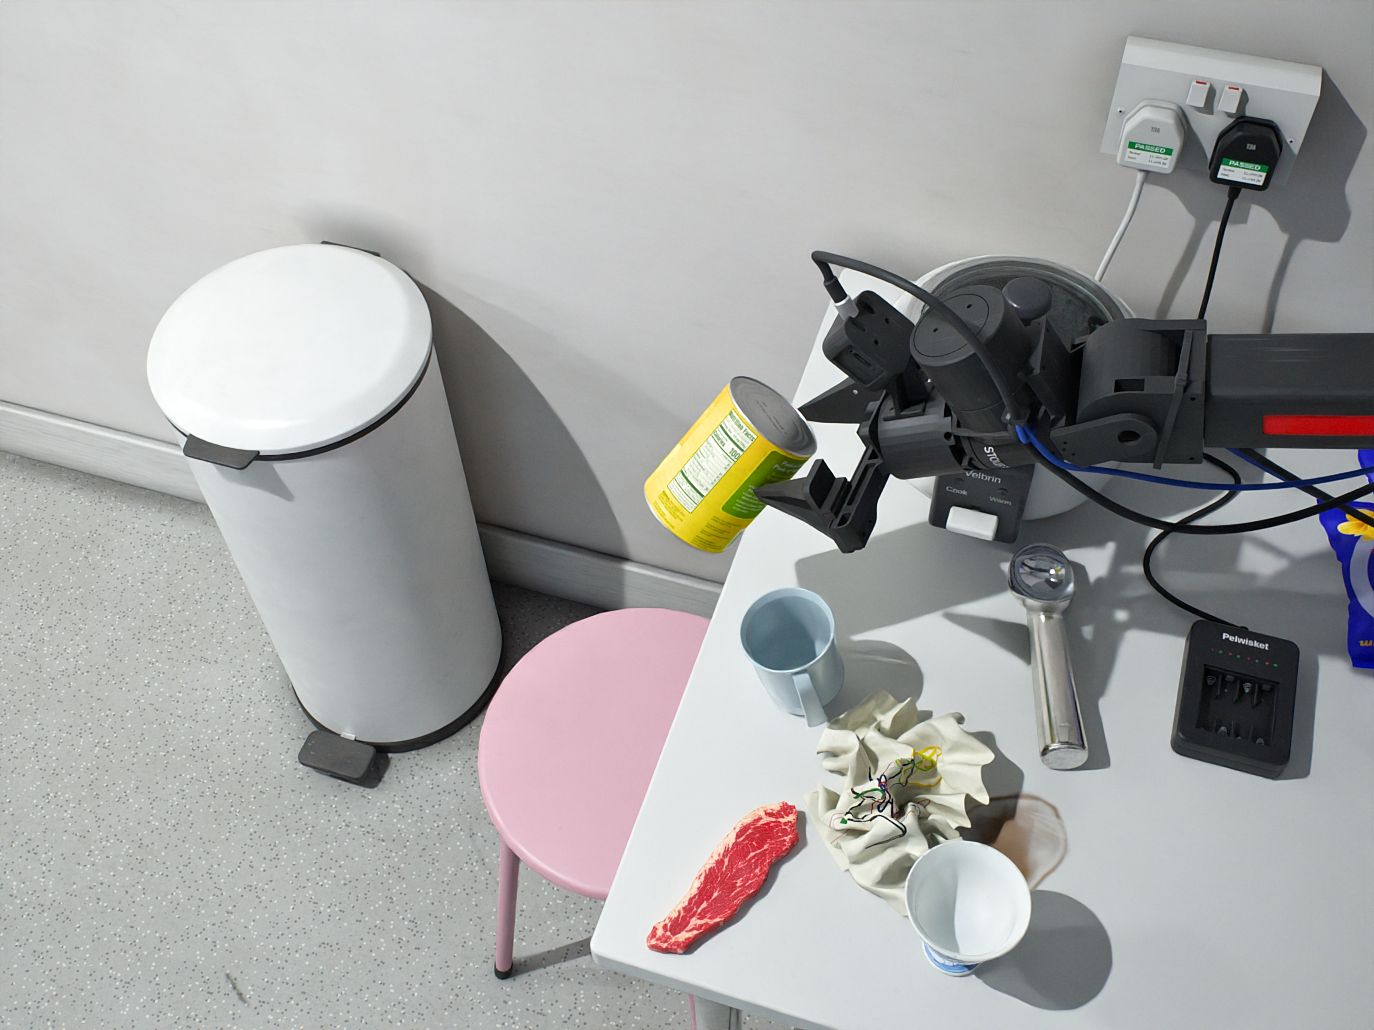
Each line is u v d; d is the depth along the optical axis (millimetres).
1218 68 1129
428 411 1556
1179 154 1176
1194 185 1245
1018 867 1045
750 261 1477
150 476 2180
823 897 1036
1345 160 1183
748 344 1573
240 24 1445
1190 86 1133
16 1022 1741
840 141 1326
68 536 2169
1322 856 1045
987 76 1226
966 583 1191
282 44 1448
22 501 2210
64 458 2221
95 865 1857
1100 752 1098
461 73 1404
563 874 1348
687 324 1578
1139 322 859
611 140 1410
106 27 1506
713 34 1279
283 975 1767
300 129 1533
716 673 1147
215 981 1764
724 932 1022
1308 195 1218
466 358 1746
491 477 1926
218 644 2050
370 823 1882
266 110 1527
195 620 2075
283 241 1684
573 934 1788
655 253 1510
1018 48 1197
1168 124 1140
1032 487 1149
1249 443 842
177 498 2206
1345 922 1016
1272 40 1124
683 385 1659
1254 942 1009
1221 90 1128
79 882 1844
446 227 1579
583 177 1459
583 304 1606
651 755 1422
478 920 1802
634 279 1550
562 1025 1723
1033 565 1185
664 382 1666
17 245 1856
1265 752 1067
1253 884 1034
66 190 1737
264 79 1493
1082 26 1164
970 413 871
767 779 1091
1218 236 1216
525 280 1605
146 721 1979
